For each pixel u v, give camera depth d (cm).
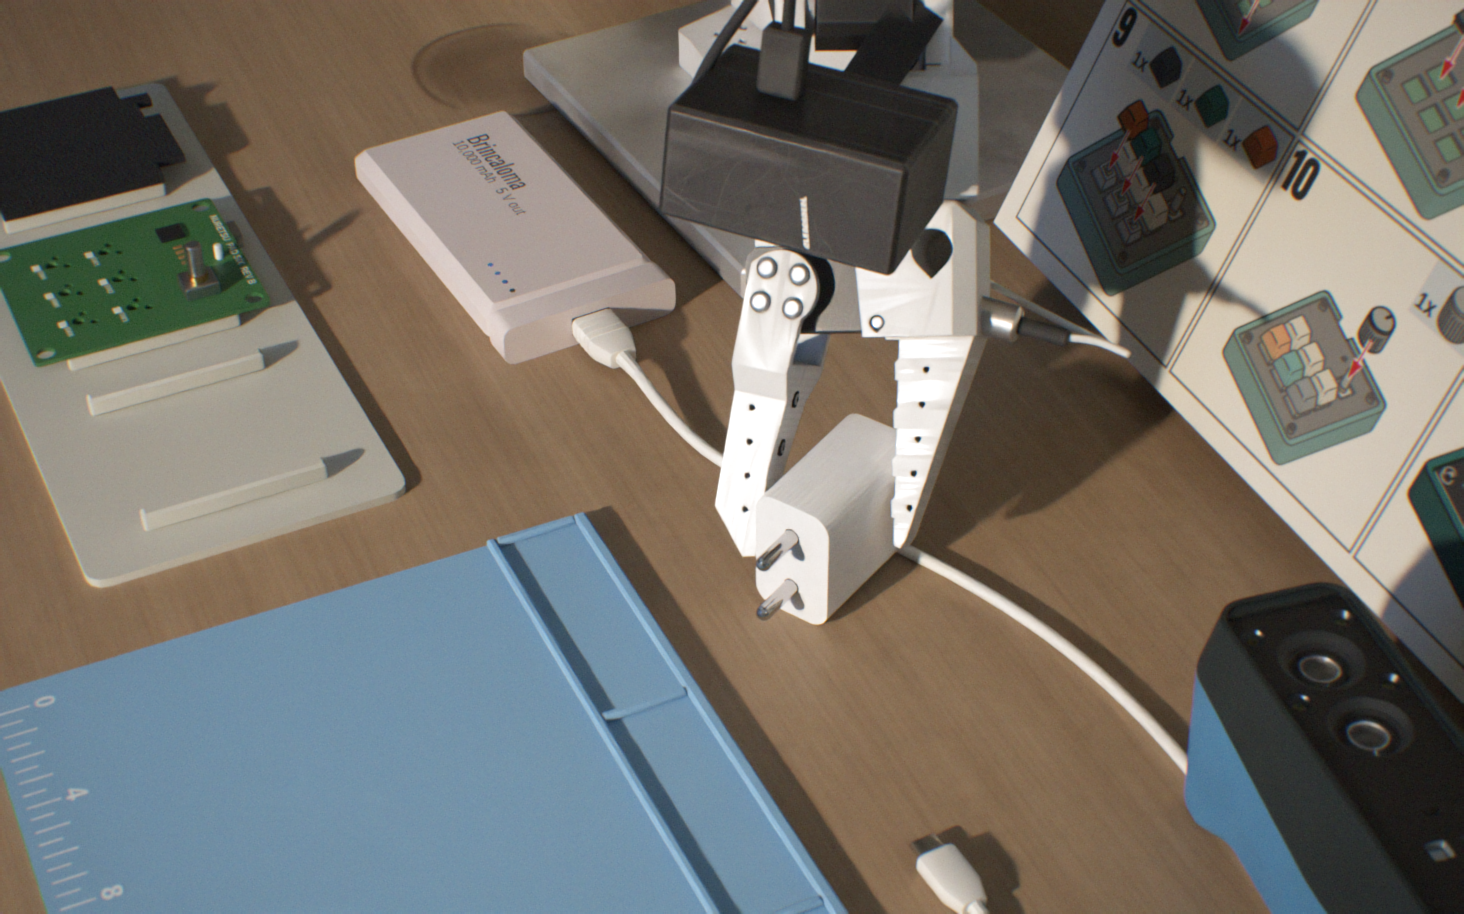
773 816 66.5
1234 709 62.4
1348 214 73.8
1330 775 58.6
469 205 88.9
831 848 66.3
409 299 86.9
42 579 75.3
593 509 77.7
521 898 64.7
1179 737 69.4
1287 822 60.4
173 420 81.1
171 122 96.2
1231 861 65.7
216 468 79.0
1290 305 75.4
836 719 70.1
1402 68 72.7
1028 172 86.5
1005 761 68.7
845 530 71.6
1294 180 75.8
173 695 70.9
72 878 65.4
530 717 70.0
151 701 70.7
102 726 69.9
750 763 68.8
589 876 65.3
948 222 70.4
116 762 68.8
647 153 91.8
